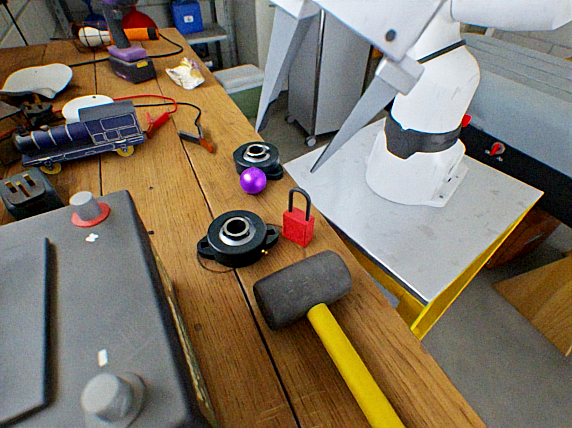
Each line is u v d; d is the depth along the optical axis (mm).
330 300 318
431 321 942
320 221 444
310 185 595
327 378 294
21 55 987
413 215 533
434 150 482
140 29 985
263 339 331
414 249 480
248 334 326
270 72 230
